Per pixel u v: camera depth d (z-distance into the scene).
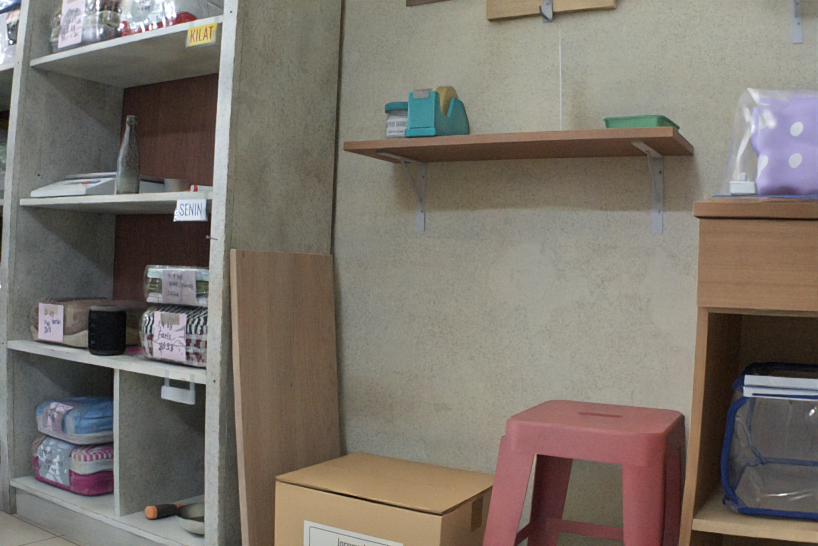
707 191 1.447
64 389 2.122
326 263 1.822
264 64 1.643
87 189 1.871
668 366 1.477
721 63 1.433
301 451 1.699
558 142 1.410
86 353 1.815
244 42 1.587
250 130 1.614
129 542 1.728
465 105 1.717
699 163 1.455
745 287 0.988
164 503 1.876
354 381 1.847
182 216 1.648
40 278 2.050
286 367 1.675
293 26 1.720
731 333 1.266
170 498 1.893
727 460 1.042
